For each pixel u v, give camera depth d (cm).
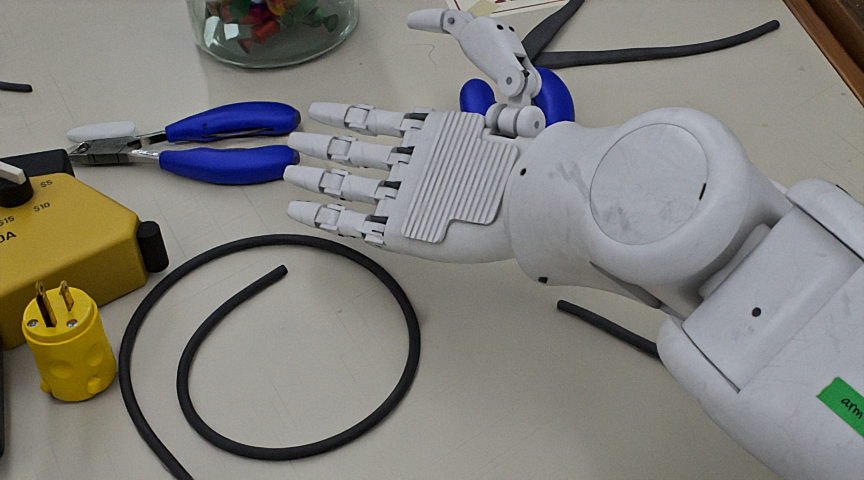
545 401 63.1
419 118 65.9
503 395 63.5
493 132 61.9
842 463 42.7
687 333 49.1
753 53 84.6
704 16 88.4
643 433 61.2
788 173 75.1
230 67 87.1
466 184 61.0
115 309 69.8
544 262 56.4
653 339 65.8
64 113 84.2
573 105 79.2
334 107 70.1
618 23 88.4
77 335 61.9
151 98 84.9
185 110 83.6
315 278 70.7
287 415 63.4
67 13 93.8
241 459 61.5
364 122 69.0
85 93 85.8
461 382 64.3
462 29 63.0
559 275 57.6
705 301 49.9
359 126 68.7
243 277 71.2
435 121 64.4
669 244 49.0
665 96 81.6
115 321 69.1
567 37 87.4
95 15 93.3
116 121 83.1
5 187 69.5
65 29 92.1
